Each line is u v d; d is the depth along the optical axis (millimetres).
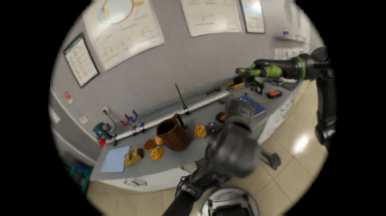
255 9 545
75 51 285
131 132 583
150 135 556
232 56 816
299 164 451
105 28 337
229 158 82
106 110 629
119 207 464
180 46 635
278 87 588
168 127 415
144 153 429
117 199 562
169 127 419
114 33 393
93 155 854
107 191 635
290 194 284
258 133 642
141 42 516
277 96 493
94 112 612
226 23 606
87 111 569
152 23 464
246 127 137
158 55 619
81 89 457
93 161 901
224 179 101
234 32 677
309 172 306
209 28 605
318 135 110
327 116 77
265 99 528
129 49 508
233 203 386
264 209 309
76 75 376
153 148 452
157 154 399
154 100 805
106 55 450
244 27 665
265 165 680
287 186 366
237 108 202
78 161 772
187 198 167
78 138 622
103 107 637
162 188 652
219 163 86
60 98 340
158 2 381
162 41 566
